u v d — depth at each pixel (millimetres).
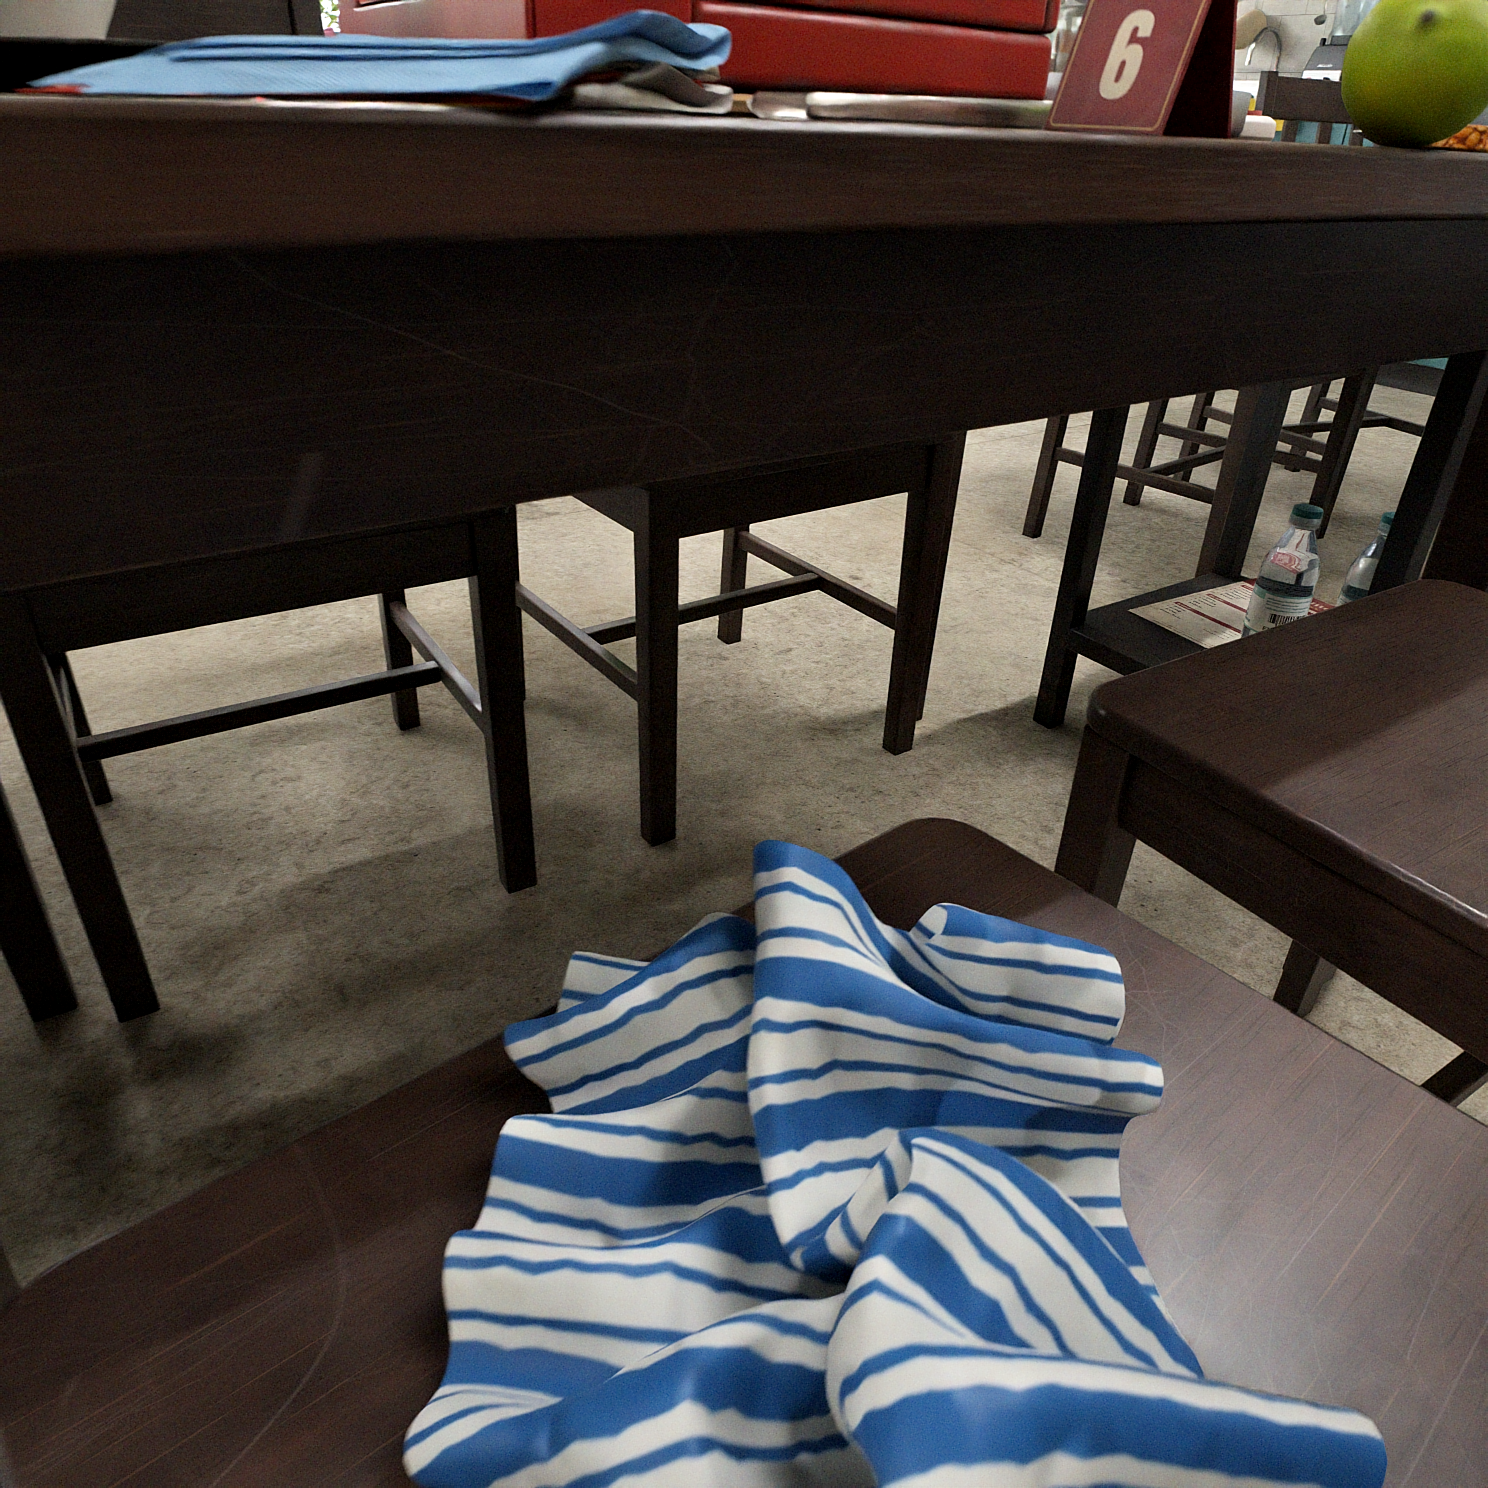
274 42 288
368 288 296
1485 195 519
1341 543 2272
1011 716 1553
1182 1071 391
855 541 2171
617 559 2040
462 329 316
